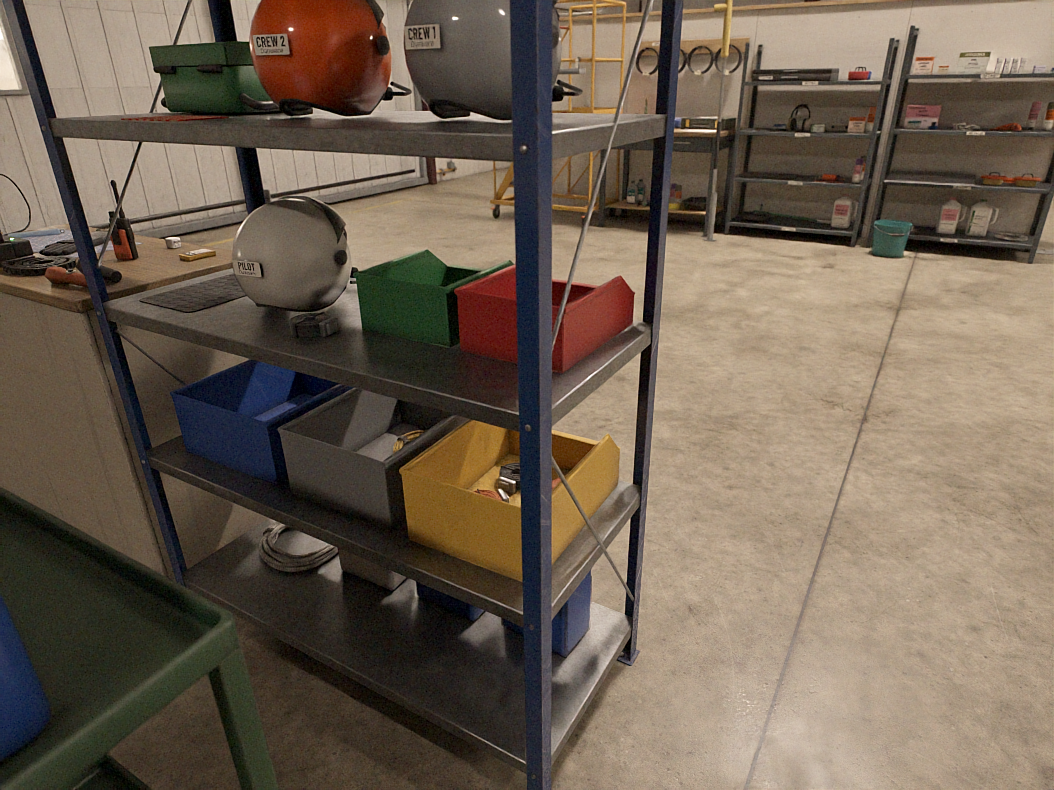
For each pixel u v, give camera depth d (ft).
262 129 3.567
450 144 3.008
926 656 5.802
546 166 2.874
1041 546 7.118
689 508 7.826
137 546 6.468
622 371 11.473
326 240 4.684
